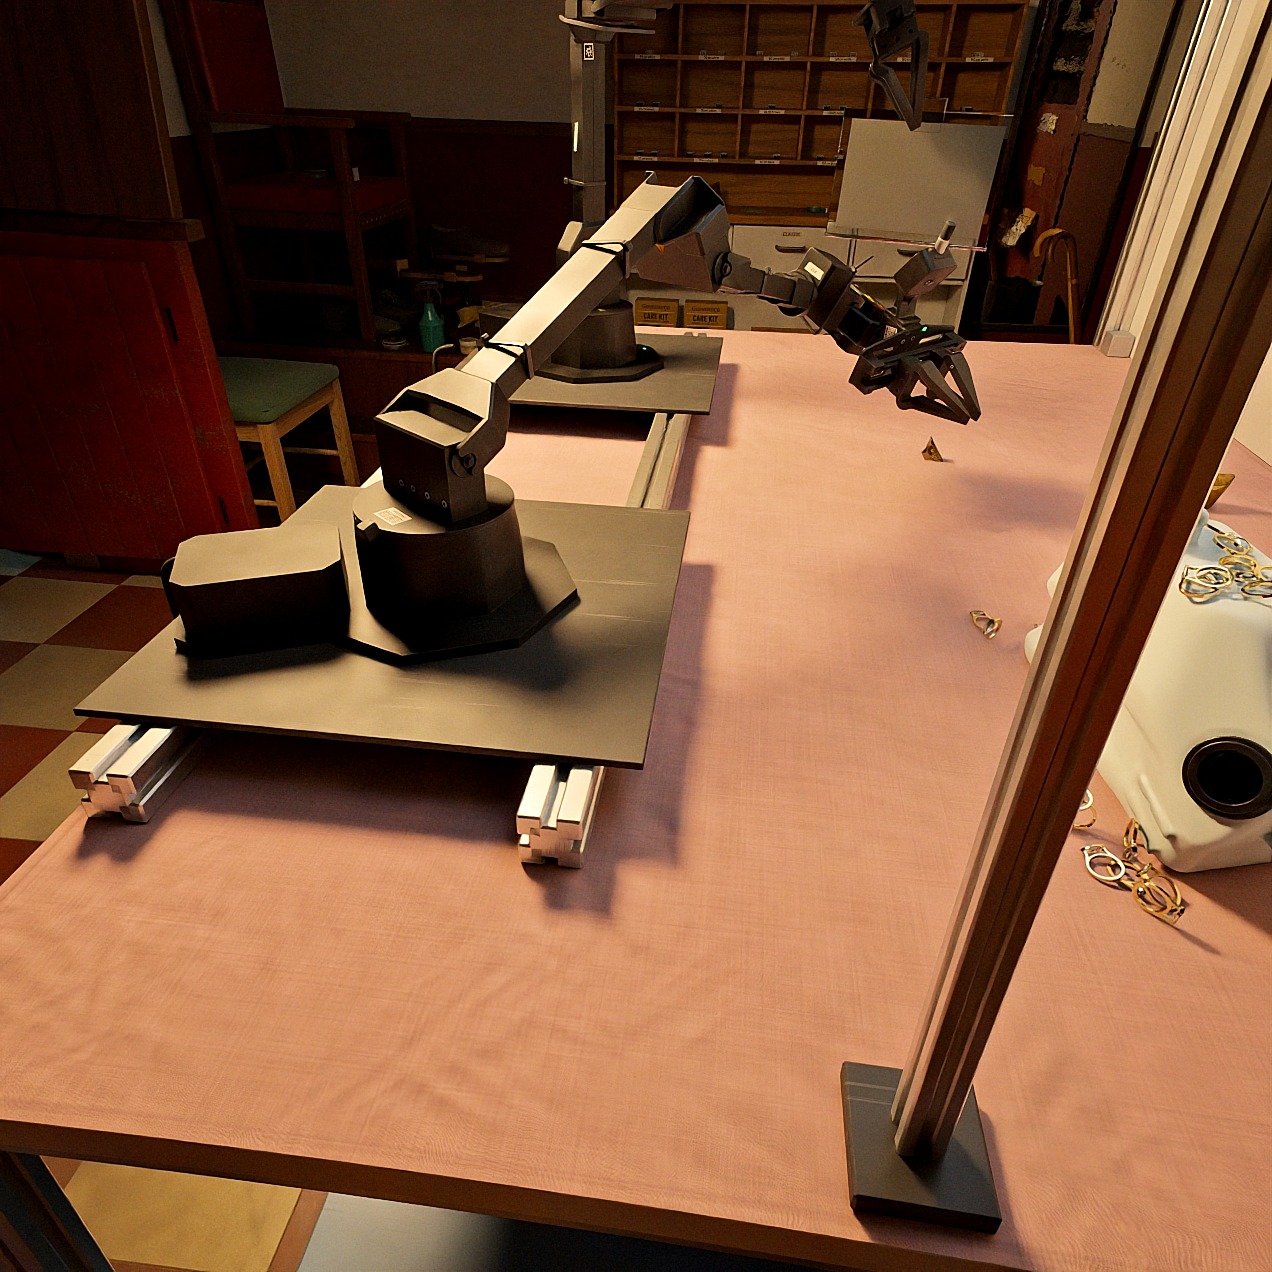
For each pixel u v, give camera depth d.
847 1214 0.371
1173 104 1.380
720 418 1.229
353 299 3.203
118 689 0.593
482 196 3.337
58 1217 0.528
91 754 0.547
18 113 1.857
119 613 2.293
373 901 0.503
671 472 0.956
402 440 0.638
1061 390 1.360
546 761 0.547
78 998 0.450
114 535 2.350
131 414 2.154
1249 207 0.178
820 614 0.782
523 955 0.474
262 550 0.652
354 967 0.466
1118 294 1.507
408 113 3.063
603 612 0.689
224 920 0.491
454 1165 0.384
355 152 3.315
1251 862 0.529
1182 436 0.207
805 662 0.716
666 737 0.632
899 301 0.918
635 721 0.573
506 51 3.080
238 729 0.566
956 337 0.971
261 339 2.951
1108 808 0.579
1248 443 1.150
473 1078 0.416
